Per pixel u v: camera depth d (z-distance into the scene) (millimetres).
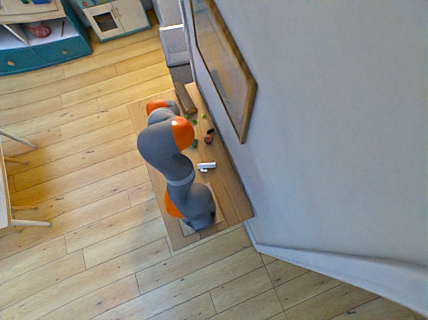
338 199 528
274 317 2087
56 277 2199
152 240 2288
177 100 1870
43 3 2484
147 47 2998
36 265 2233
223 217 1589
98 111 2723
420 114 284
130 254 2252
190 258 2237
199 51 1310
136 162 2532
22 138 2624
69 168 2516
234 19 717
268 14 522
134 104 1860
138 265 2222
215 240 2284
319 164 549
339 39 357
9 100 2767
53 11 2483
